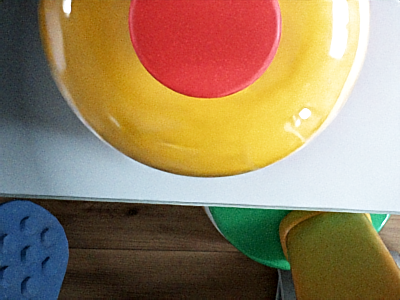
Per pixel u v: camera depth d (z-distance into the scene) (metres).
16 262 0.065
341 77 0.092
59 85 0.086
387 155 0.143
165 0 0.068
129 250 0.863
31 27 0.118
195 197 0.132
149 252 0.871
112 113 0.082
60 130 0.123
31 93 0.120
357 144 0.140
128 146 0.087
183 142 0.084
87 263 0.850
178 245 0.880
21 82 0.119
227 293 0.913
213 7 0.070
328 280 0.536
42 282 0.068
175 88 0.070
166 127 0.083
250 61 0.072
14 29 0.117
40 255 0.070
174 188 0.131
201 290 0.901
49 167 0.123
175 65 0.070
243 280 0.916
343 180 0.141
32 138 0.121
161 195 0.130
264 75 0.084
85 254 0.847
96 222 0.844
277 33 0.072
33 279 0.066
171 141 0.084
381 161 0.143
